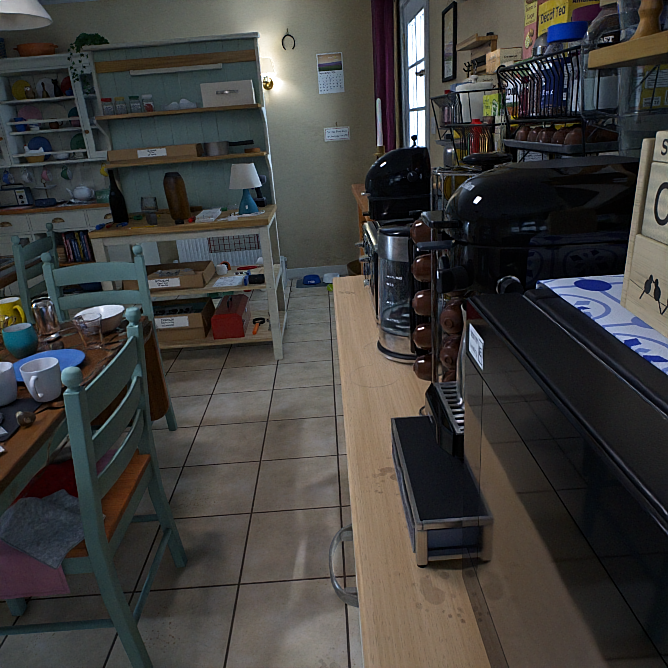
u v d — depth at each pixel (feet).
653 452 0.685
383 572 1.746
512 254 1.489
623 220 1.428
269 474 7.288
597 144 2.678
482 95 4.842
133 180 11.326
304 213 15.826
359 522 1.971
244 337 10.870
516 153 3.906
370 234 3.844
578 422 0.768
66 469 4.915
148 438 5.228
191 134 11.023
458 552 1.745
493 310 1.212
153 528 6.456
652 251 1.006
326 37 14.179
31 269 9.700
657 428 0.734
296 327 12.508
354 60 14.390
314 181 15.502
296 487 6.984
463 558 1.600
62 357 5.047
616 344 0.979
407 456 2.018
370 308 4.193
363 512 2.020
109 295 7.778
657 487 0.623
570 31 2.886
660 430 0.729
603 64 1.875
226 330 10.809
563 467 0.813
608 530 0.687
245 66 10.591
